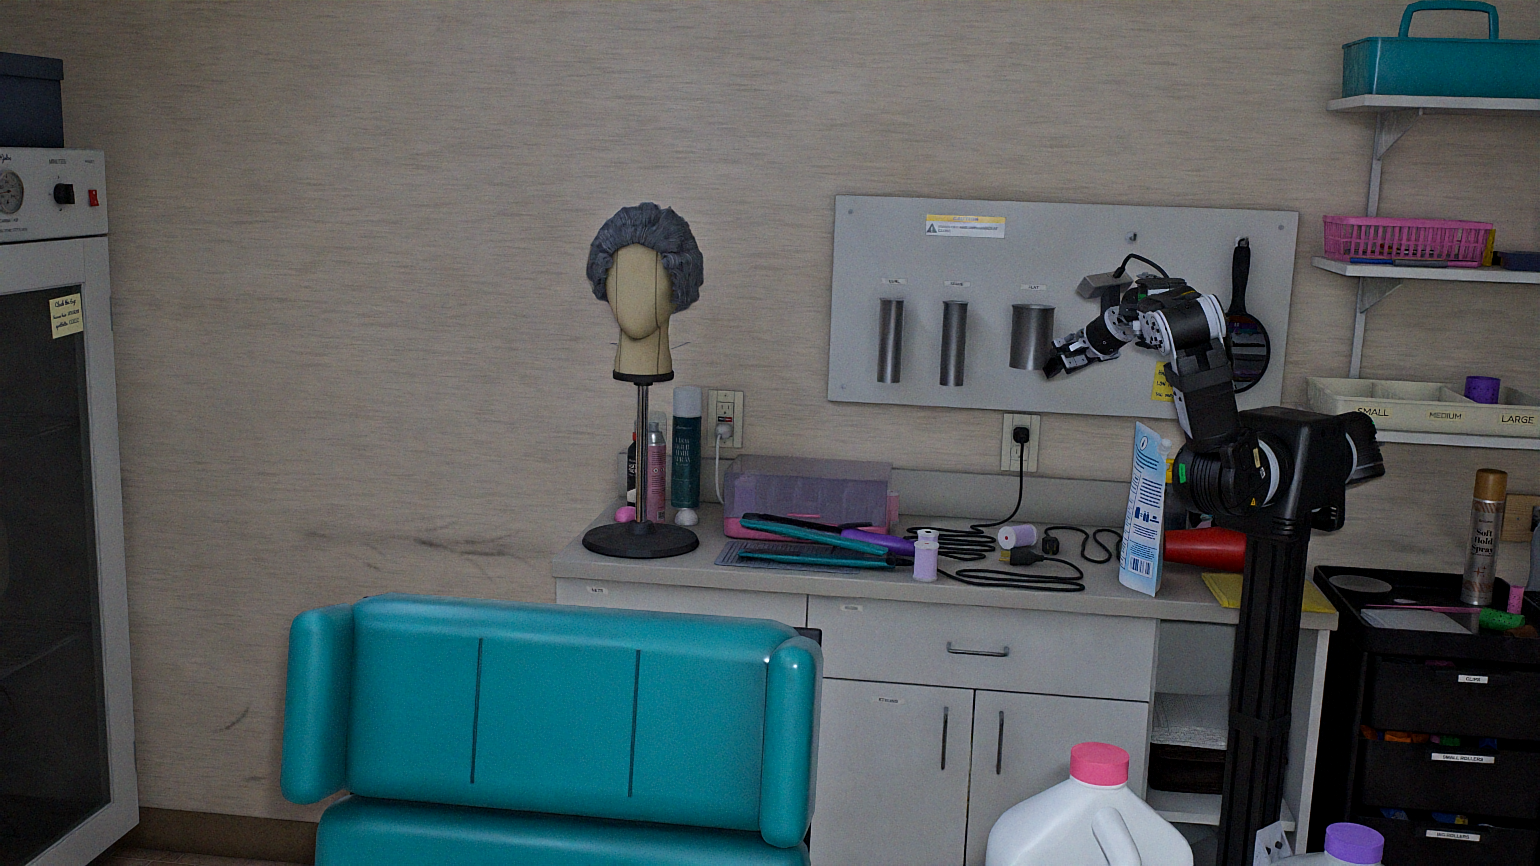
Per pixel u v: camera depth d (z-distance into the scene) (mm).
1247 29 2679
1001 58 2744
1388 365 2756
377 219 2956
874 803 2543
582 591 2540
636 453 2596
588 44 2838
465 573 3073
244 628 3162
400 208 2946
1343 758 2503
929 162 2796
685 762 1344
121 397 3100
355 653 1385
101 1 2947
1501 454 2759
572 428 2984
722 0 2790
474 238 2938
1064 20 2717
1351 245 2557
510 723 1364
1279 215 2716
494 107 2884
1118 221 2756
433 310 2976
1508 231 2685
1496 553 2663
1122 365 2804
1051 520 2874
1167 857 1114
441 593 3088
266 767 3217
